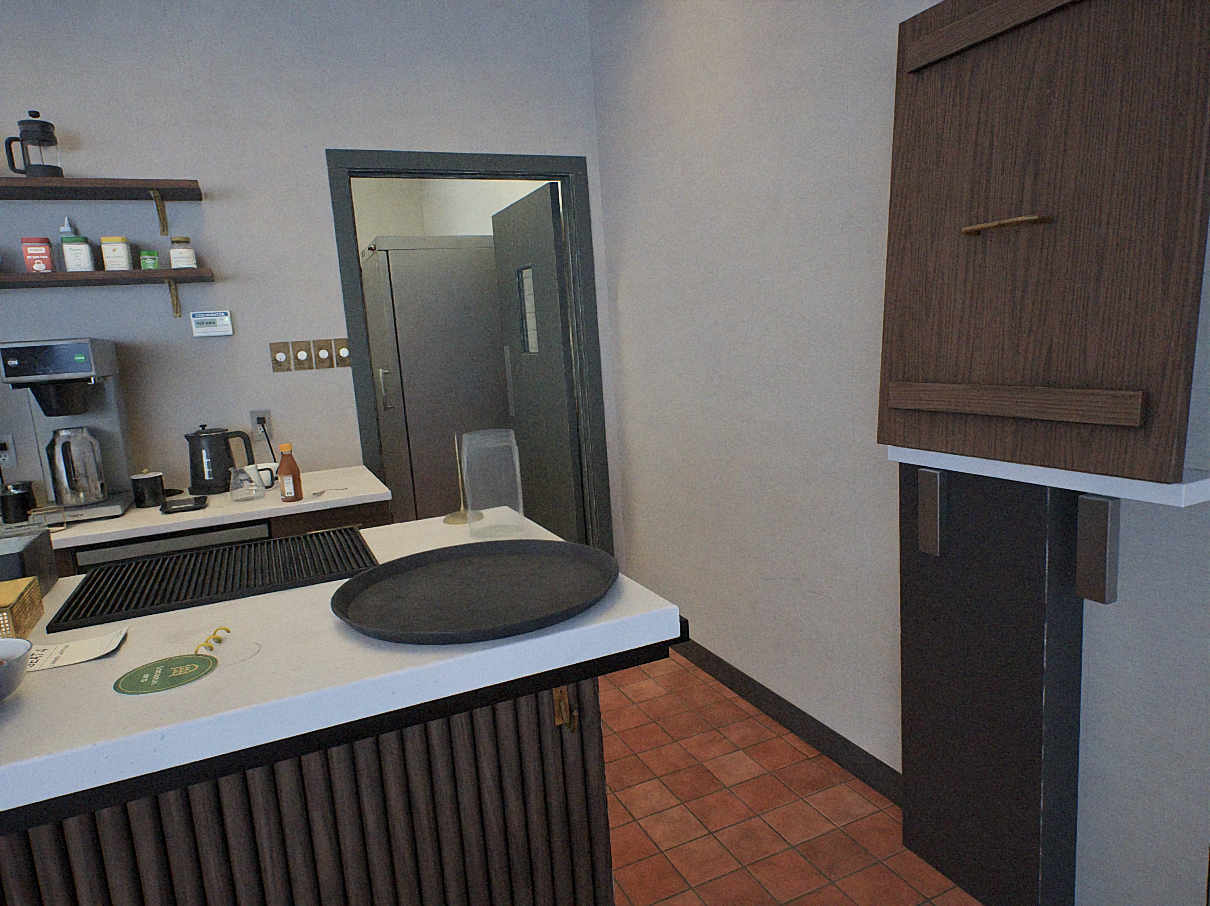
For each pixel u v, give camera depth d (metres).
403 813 1.033
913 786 1.956
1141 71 1.270
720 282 2.665
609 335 3.531
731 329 2.641
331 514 2.501
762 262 2.437
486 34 3.148
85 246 2.531
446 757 1.050
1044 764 1.605
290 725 0.719
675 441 3.103
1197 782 1.442
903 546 1.881
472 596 0.949
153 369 2.795
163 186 2.548
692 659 3.204
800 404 2.356
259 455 2.975
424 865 1.056
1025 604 1.591
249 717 0.703
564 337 3.577
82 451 2.383
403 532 1.322
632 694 2.965
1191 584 1.406
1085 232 1.367
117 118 2.664
